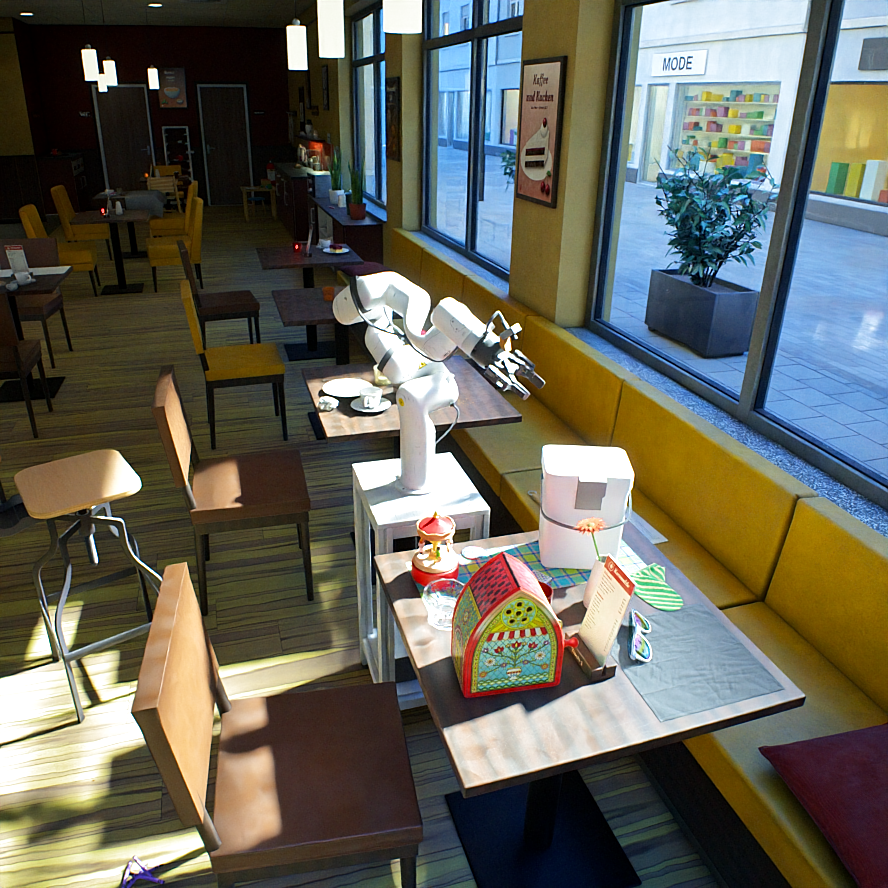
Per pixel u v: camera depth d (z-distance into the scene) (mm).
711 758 1623
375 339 1952
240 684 2370
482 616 1281
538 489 2673
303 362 5315
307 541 2670
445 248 5386
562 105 3143
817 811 1377
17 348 3843
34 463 3774
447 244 5483
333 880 1761
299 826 1400
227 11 10132
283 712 1671
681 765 1802
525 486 2692
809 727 1644
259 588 2846
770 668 1424
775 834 1430
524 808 1950
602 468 1640
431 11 5393
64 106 11877
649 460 2620
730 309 5418
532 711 1317
